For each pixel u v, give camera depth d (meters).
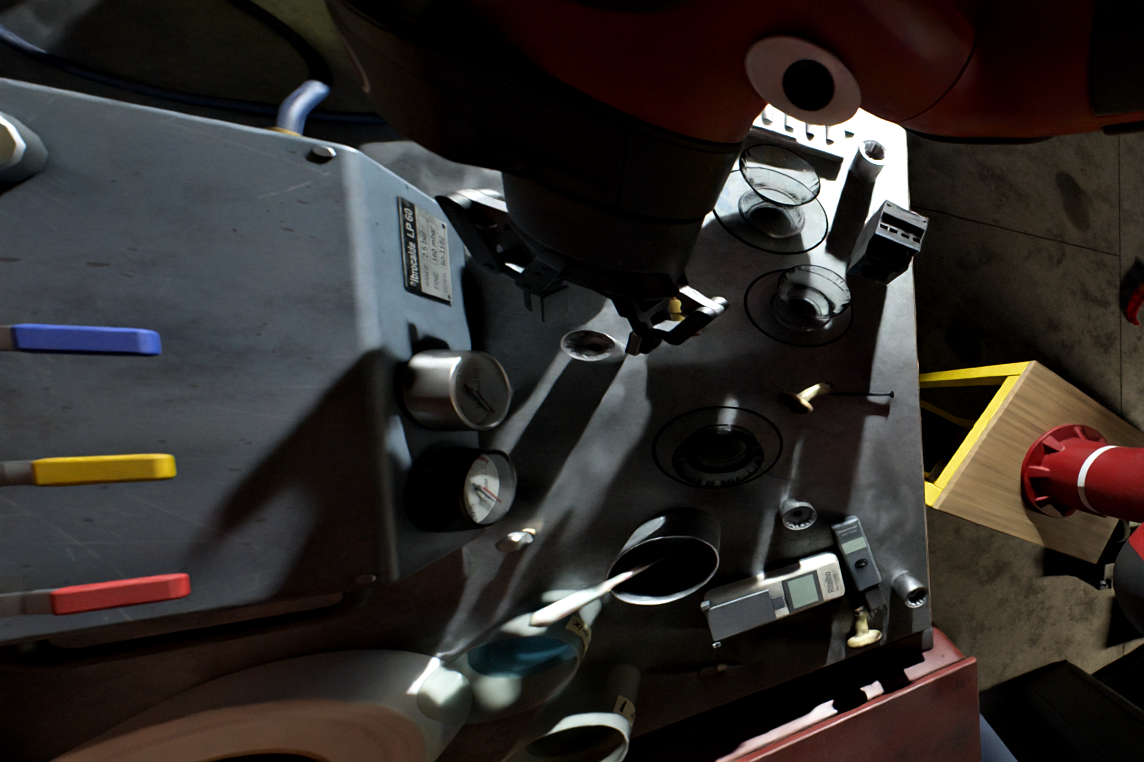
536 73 0.124
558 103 0.130
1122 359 2.037
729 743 0.407
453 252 0.269
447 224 0.264
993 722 1.710
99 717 0.226
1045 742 1.551
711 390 0.372
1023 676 1.788
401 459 0.220
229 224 0.183
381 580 0.212
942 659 0.526
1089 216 1.860
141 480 0.164
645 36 0.116
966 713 0.519
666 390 0.354
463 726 0.300
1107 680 1.988
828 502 0.434
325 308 0.198
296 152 0.191
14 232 0.159
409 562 0.223
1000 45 0.167
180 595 0.170
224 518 0.186
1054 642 1.882
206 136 0.179
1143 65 0.145
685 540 0.364
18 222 0.159
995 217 1.583
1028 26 0.161
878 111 0.186
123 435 0.173
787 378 0.406
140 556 0.176
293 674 0.244
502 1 0.110
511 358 0.304
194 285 0.179
